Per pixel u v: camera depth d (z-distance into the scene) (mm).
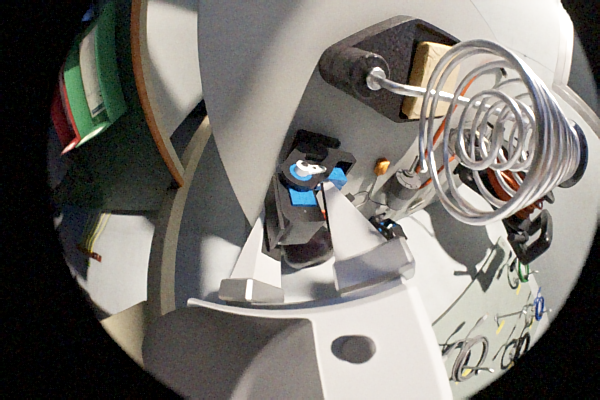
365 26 78
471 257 270
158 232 149
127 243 149
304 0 59
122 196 162
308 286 240
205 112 739
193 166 312
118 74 65
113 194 142
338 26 75
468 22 82
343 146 139
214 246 262
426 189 301
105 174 111
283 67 83
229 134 96
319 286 242
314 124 115
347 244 51
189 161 294
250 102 89
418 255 299
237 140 102
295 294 223
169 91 251
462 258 274
